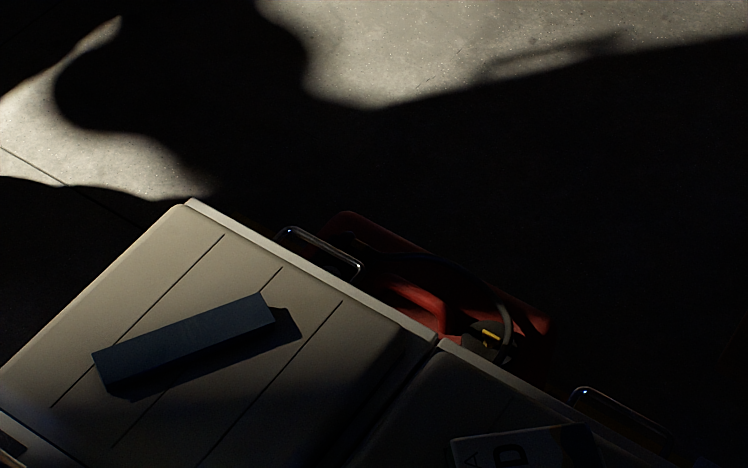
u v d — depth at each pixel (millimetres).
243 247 1374
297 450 1211
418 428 1231
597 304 2132
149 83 2449
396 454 1211
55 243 2177
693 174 2341
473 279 1615
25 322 2065
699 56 2561
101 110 2396
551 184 2311
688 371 2048
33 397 1238
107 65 2479
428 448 1217
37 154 2314
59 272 2136
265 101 2428
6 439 1255
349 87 2462
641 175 2335
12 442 1253
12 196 2244
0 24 2547
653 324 2109
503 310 1581
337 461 1256
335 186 2289
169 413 1232
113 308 1313
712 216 2274
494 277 2163
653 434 1968
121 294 1325
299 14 2602
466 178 2313
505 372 1332
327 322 1311
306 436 1221
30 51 2498
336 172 2312
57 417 1225
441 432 1229
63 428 1219
